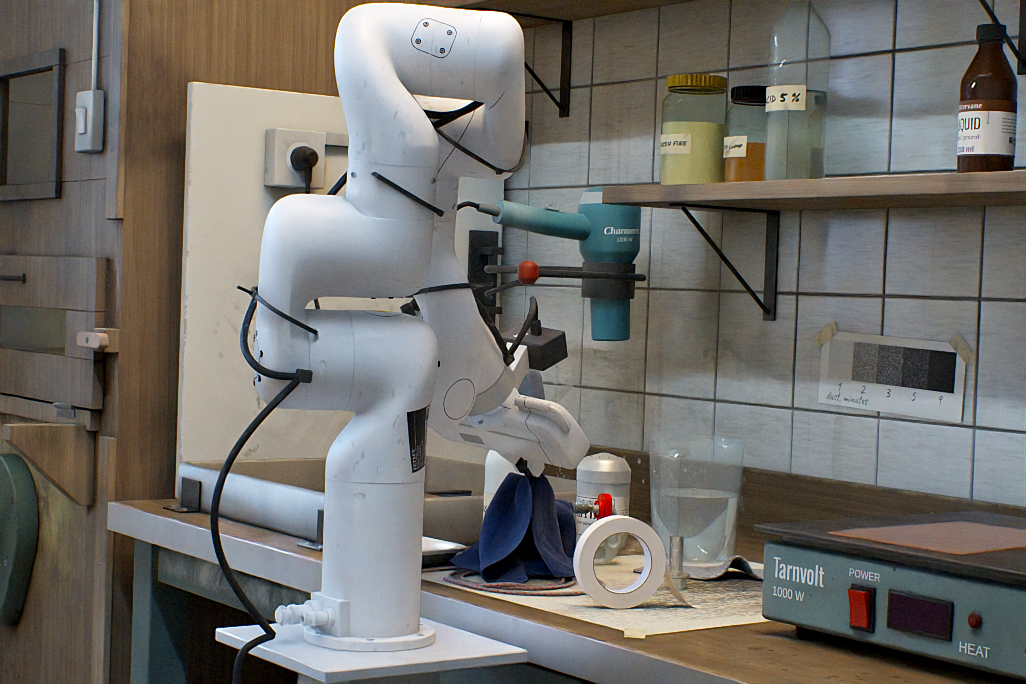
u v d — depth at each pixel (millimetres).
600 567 2117
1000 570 1500
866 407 2318
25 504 2866
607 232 2528
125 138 2623
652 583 1849
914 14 2264
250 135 2667
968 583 1536
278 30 2762
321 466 2689
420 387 1711
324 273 1668
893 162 2289
